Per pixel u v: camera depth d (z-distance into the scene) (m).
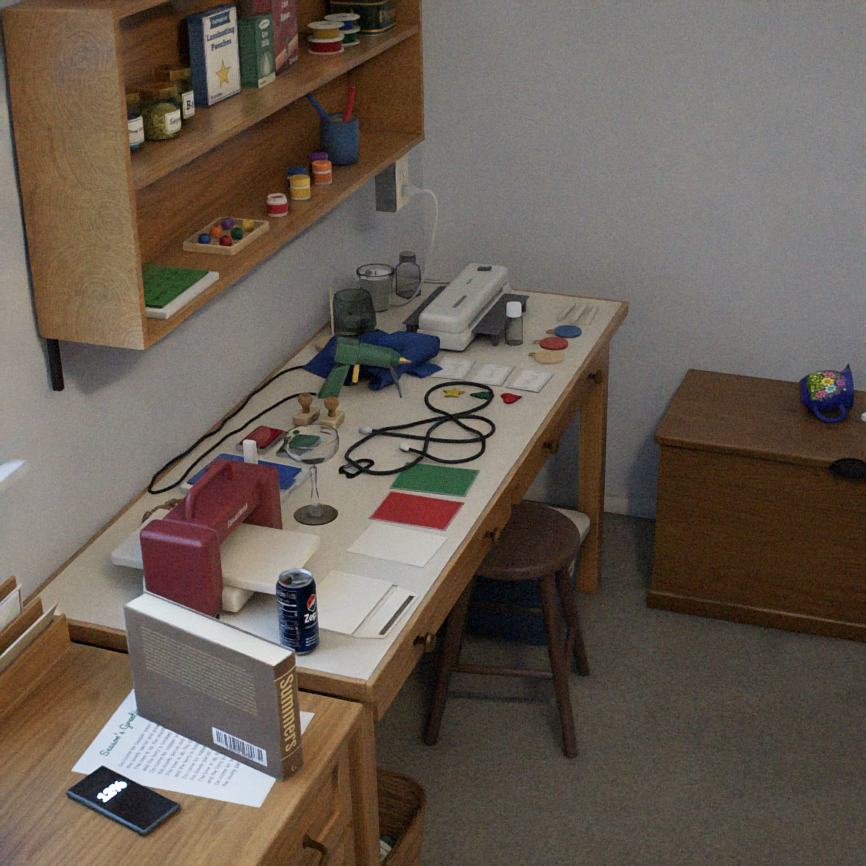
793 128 3.612
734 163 3.699
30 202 2.286
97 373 2.598
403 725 3.386
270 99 2.670
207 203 2.827
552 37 3.714
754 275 3.806
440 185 3.987
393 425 3.002
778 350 3.870
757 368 3.910
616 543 4.082
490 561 3.141
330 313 3.535
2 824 1.968
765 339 3.869
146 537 2.342
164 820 1.975
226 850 1.926
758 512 3.588
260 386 3.176
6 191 2.268
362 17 3.129
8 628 2.229
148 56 2.545
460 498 2.734
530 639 3.653
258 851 1.924
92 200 2.247
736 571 3.676
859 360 3.807
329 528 2.645
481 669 3.251
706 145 3.703
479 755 3.286
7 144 2.251
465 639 3.687
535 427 2.985
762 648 3.627
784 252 3.753
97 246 2.279
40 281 2.343
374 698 2.248
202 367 2.966
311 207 2.899
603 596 3.849
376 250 3.753
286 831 1.986
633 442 4.122
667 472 3.624
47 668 2.272
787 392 3.778
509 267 4.023
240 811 1.995
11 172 2.273
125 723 2.167
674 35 3.611
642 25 3.627
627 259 3.902
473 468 2.836
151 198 2.629
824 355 3.833
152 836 1.950
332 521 2.666
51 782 2.047
